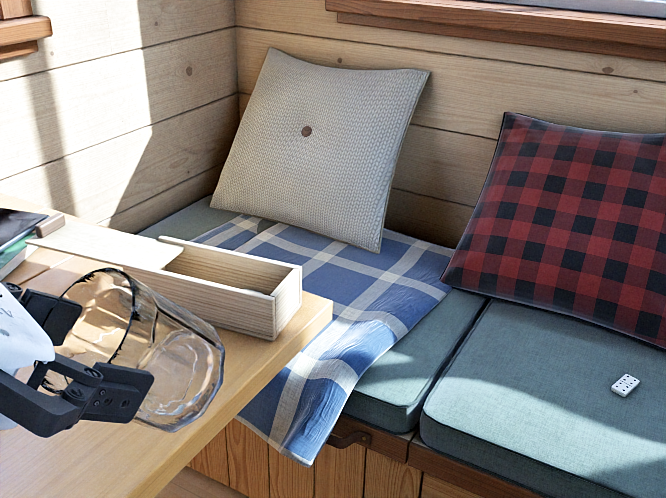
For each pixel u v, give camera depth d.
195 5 1.487
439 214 1.561
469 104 1.416
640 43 1.173
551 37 1.266
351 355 1.052
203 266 0.736
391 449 1.039
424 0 1.393
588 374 1.067
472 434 0.954
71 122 1.267
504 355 1.108
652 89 1.230
